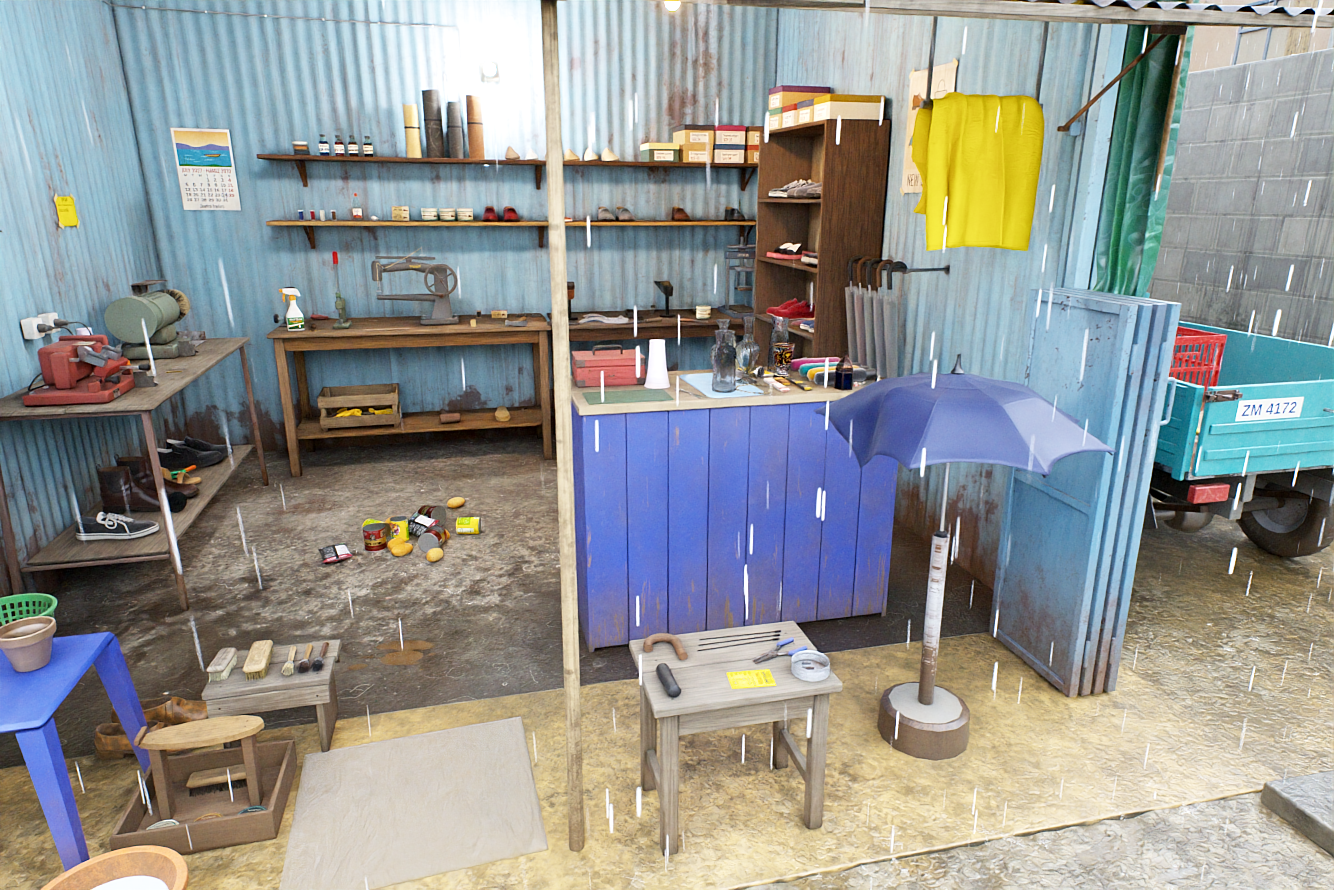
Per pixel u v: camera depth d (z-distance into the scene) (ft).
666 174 17.359
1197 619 10.541
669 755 6.411
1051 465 6.306
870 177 13.040
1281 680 9.260
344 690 8.864
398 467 15.995
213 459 13.532
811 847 6.772
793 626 7.387
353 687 8.917
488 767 7.675
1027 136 9.299
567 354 5.620
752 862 6.618
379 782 7.487
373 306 16.682
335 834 6.895
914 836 6.899
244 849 6.759
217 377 16.374
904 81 12.500
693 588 9.683
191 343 13.167
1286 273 15.036
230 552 12.228
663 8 16.503
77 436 11.994
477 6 15.723
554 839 6.841
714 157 16.692
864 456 7.233
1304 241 14.697
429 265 15.554
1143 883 6.525
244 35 14.981
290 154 15.643
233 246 15.815
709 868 6.558
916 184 12.322
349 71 15.489
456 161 15.504
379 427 16.008
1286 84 14.862
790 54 16.588
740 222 17.104
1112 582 8.439
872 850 6.749
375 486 14.961
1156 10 5.675
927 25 11.833
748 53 17.117
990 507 11.077
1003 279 10.530
